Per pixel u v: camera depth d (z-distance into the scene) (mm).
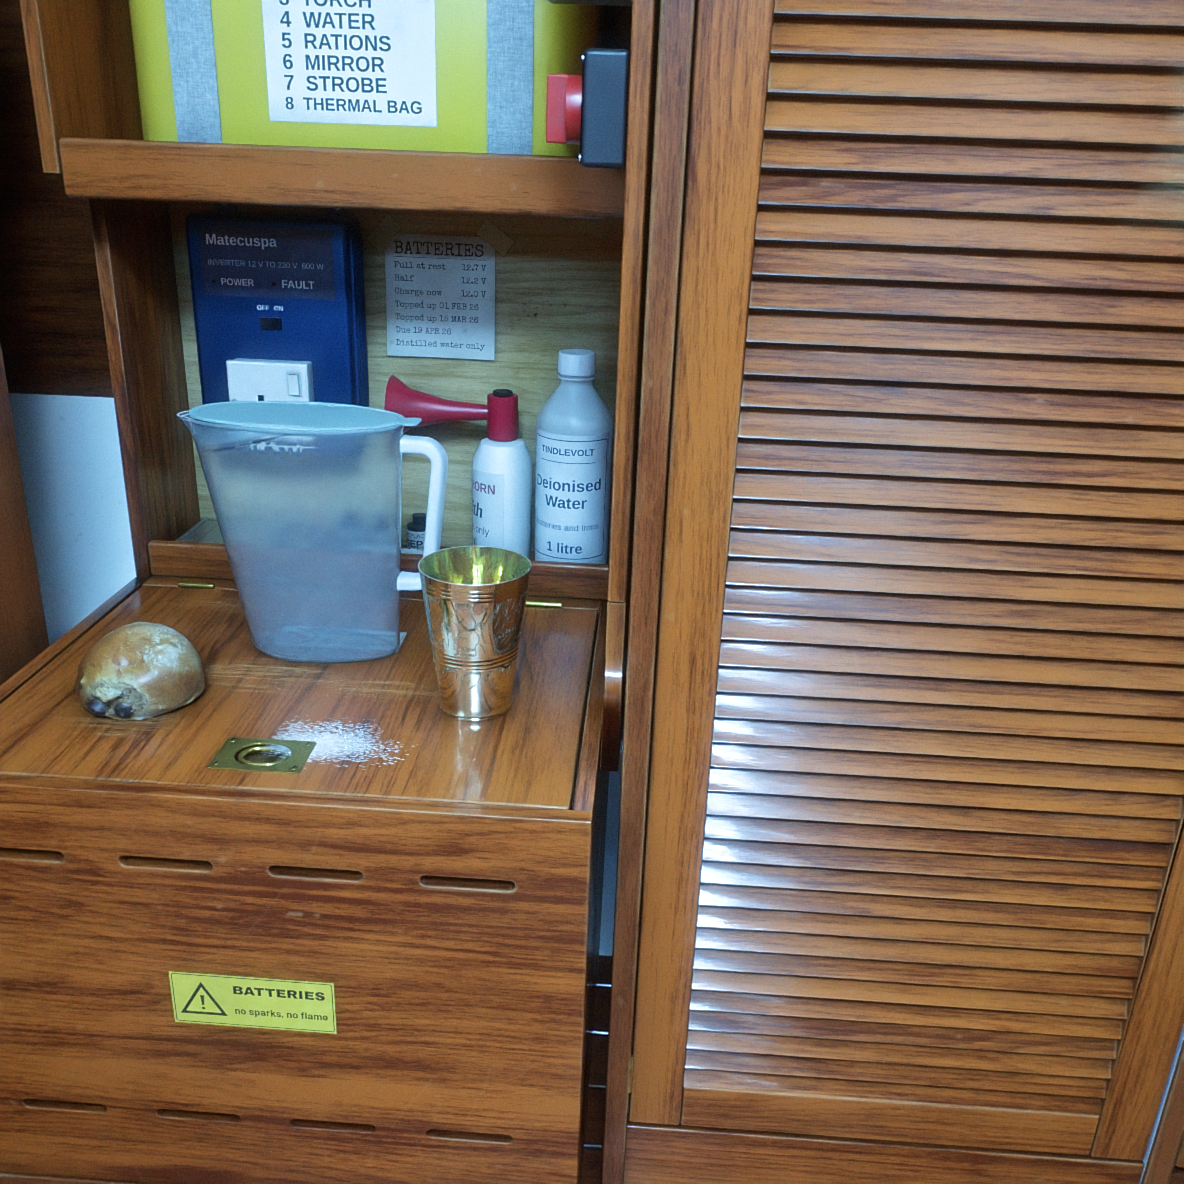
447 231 1185
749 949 888
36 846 825
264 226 1136
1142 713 791
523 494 1220
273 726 902
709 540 760
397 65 962
